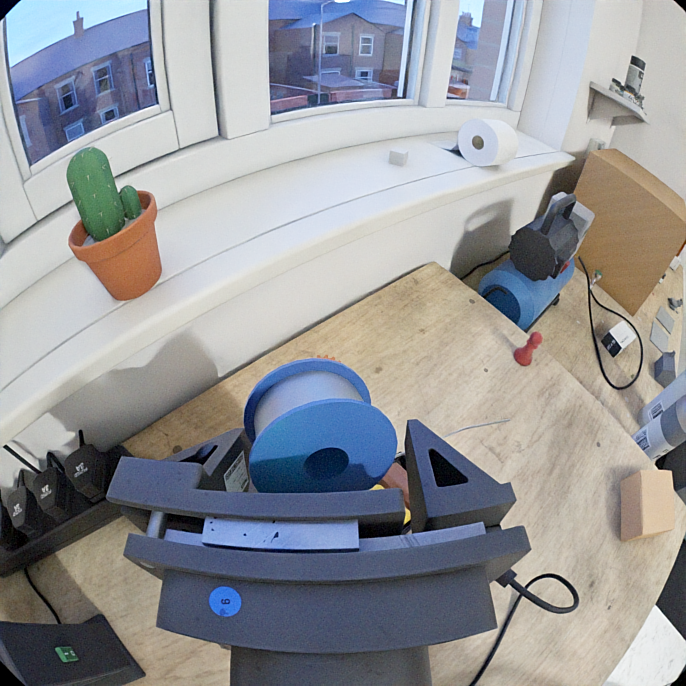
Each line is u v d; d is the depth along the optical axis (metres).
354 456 0.111
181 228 0.298
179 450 0.312
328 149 0.418
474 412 0.358
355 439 0.108
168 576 0.060
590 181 0.567
